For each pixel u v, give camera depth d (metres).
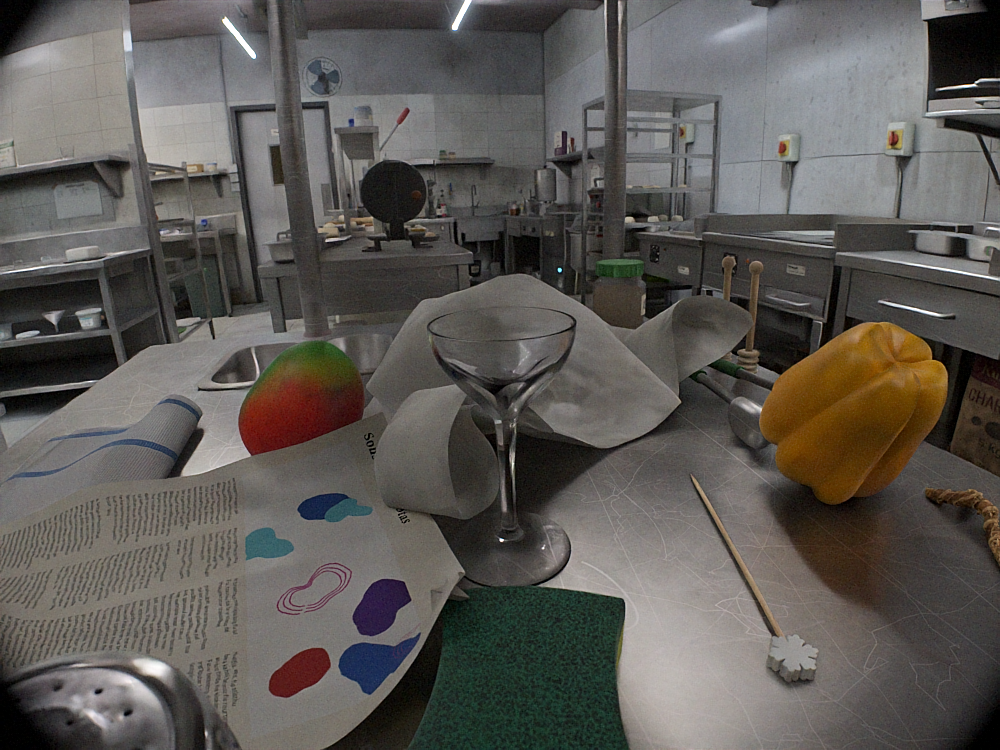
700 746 0.156
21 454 0.368
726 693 0.175
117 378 0.550
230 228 5.293
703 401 0.436
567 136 5.405
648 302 3.602
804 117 2.389
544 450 0.361
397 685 0.185
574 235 3.530
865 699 0.165
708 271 2.195
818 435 0.260
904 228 1.584
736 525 0.271
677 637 0.202
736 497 0.297
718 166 2.785
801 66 2.345
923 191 1.855
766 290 1.862
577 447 0.364
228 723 0.166
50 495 0.290
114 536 0.267
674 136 3.138
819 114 2.296
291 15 0.579
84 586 0.229
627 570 0.242
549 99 5.789
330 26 5.094
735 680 0.180
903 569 0.227
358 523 0.281
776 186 2.651
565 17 5.040
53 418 0.440
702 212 3.320
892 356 0.249
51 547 0.256
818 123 2.312
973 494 0.256
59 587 0.227
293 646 0.202
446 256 1.738
